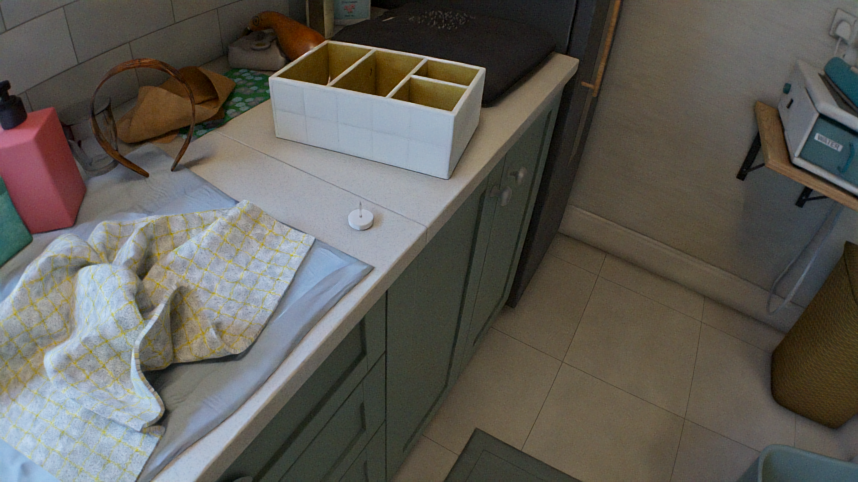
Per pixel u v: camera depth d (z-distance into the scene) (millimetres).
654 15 1265
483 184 726
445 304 839
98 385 324
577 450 1209
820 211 1246
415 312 699
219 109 697
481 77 618
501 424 1271
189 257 428
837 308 1058
